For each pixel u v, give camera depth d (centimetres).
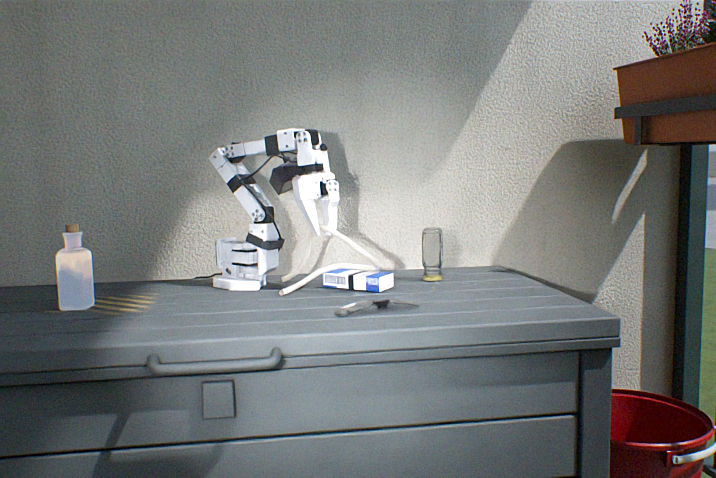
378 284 113.5
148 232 134.5
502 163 143.7
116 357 85.0
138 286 123.5
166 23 130.8
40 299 113.4
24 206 130.5
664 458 118.1
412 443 93.9
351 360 89.5
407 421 93.5
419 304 104.5
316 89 136.3
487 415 95.1
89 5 128.4
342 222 140.0
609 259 149.7
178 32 131.3
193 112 133.3
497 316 95.9
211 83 133.2
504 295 110.0
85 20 128.6
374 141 139.2
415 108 139.7
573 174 146.3
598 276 149.7
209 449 89.8
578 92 144.5
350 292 114.6
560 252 147.8
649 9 144.8
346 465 92.9
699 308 149.2
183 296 113.8
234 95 134.1
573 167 146.1
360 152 139.0
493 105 142.1
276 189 122.2
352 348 89.3
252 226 117.2
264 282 122.1
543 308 100.3
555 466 97.6
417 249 143.0
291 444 91.4
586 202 147.5
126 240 134.0
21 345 85.2
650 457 119.2
